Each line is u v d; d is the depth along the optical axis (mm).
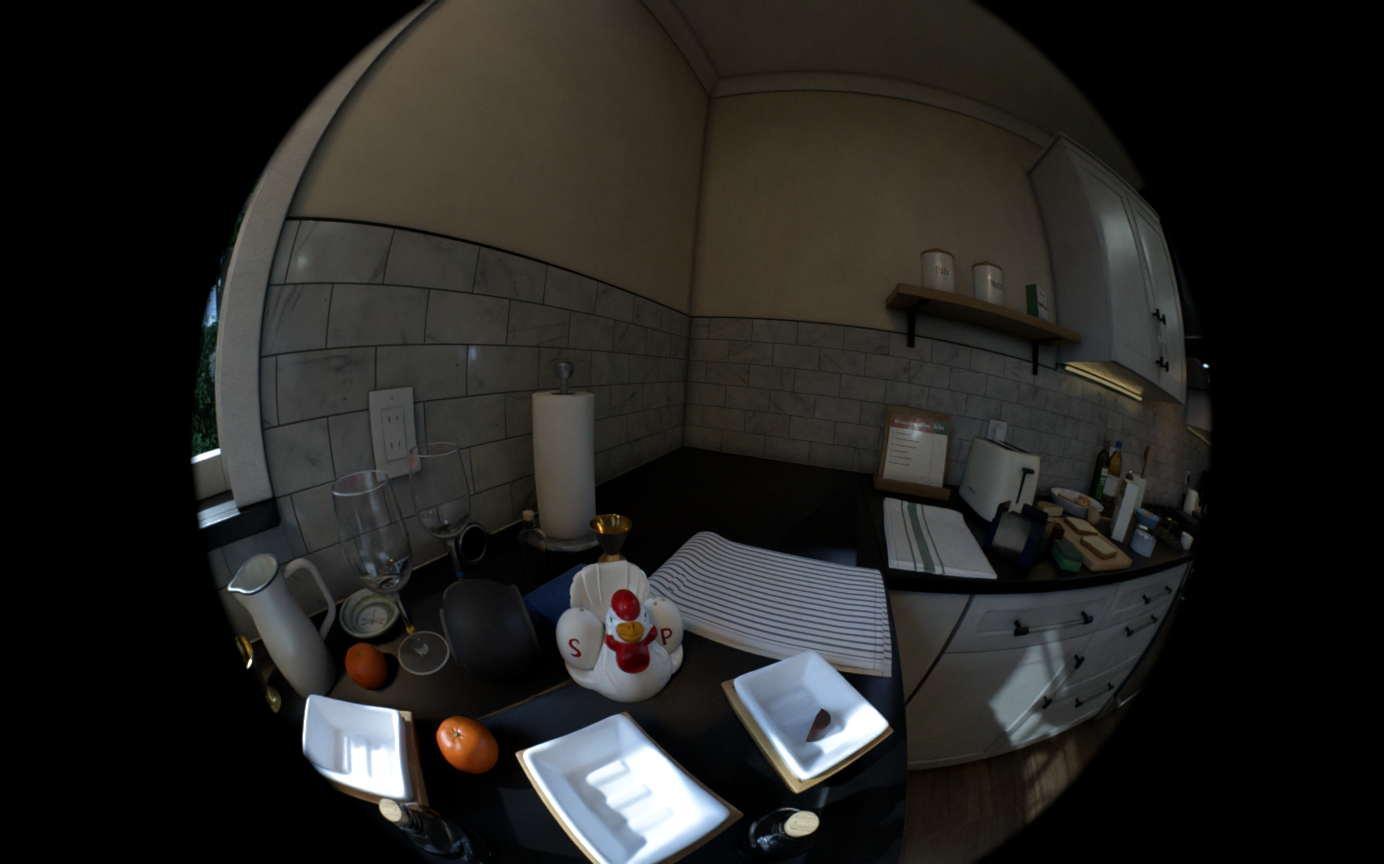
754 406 1107
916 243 815
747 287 1056
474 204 327
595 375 700
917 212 784
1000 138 501
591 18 263
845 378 985
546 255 501
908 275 851
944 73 396
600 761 139
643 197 733
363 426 245
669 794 116
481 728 129
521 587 356
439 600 280
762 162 941
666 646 256
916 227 800
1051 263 576
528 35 192
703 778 147
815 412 1037
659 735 188
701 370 1155
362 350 229
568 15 212
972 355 805
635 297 793
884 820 76
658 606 262
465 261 346
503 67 213
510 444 500
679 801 110
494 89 233
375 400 256
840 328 964
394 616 201
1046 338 602
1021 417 753
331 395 194
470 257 351
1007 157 525
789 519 646
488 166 316
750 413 1116
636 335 830
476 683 190
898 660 258
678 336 1064
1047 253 578
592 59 362
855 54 514
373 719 71
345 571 202
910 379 905
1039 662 317
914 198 774
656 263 869
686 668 271
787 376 1052
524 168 381
